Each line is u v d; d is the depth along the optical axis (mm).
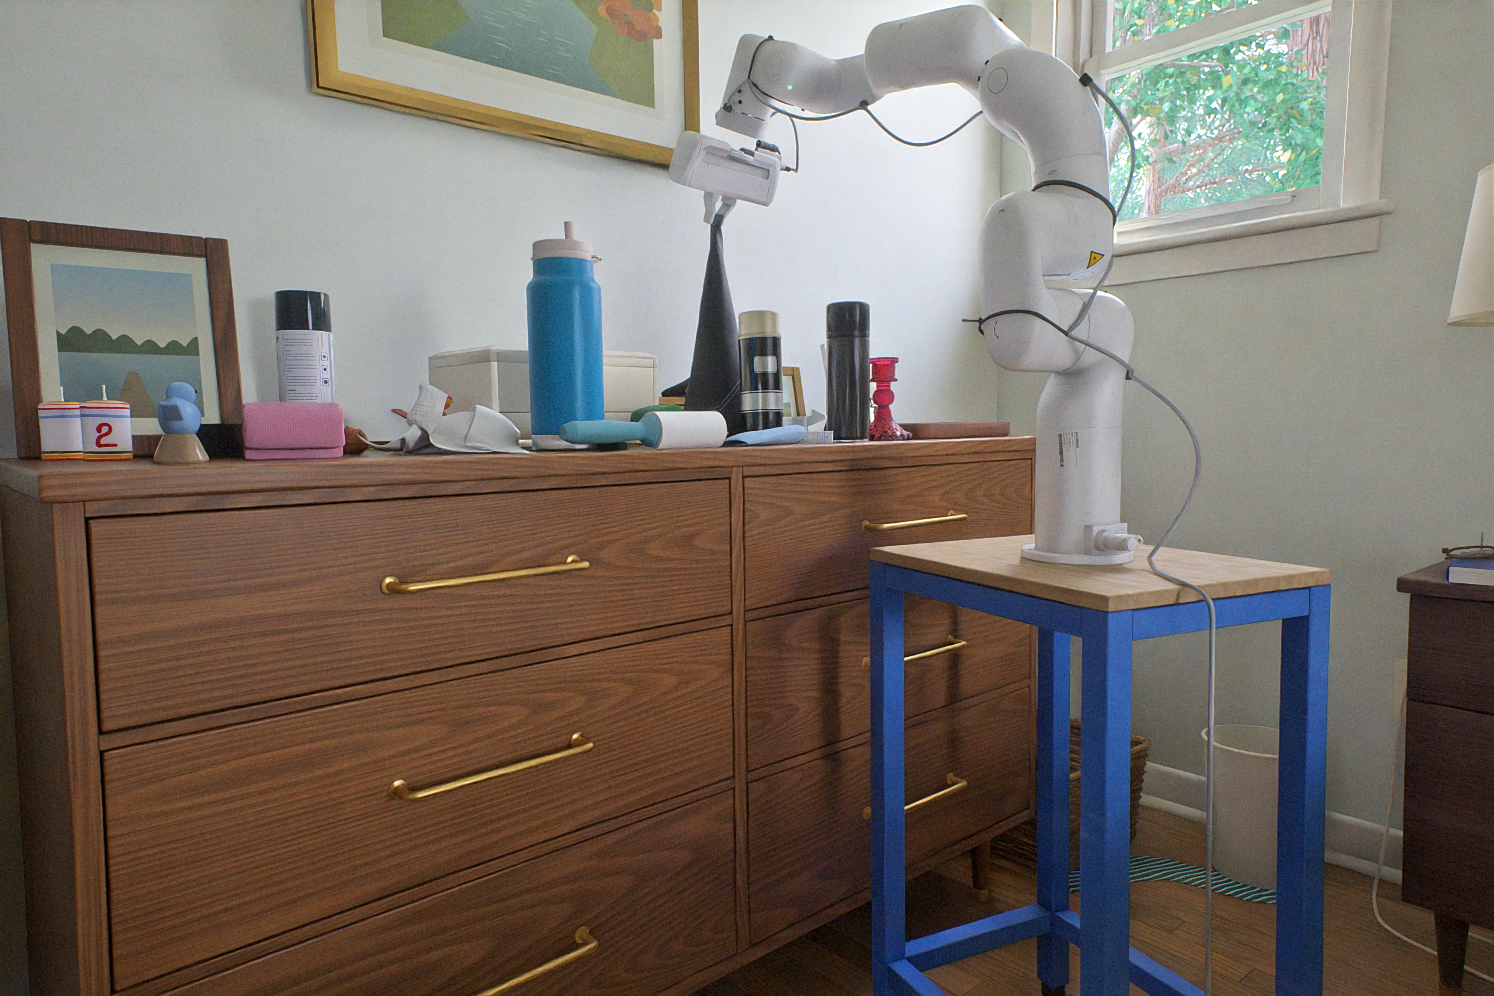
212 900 828
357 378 1331
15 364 1000
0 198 1074
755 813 1247
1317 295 1817
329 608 877
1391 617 1763
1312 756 1040
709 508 1168
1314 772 1043
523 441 1217
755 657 1232
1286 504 1879
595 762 1077
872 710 1263
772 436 1234
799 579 1278
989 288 1085
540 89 1471
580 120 1519
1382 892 1732
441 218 1398
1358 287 1768
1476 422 1654
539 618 1020
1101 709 908
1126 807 922
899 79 1243
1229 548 1963
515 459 978
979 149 2245
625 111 1574
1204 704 2022
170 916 808
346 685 900
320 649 874
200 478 793
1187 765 2058
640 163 1621
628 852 1115
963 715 1542
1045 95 1082
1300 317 1841
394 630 917
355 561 890
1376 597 1778
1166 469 2048
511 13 1434
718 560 1182
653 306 1654
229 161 1216
